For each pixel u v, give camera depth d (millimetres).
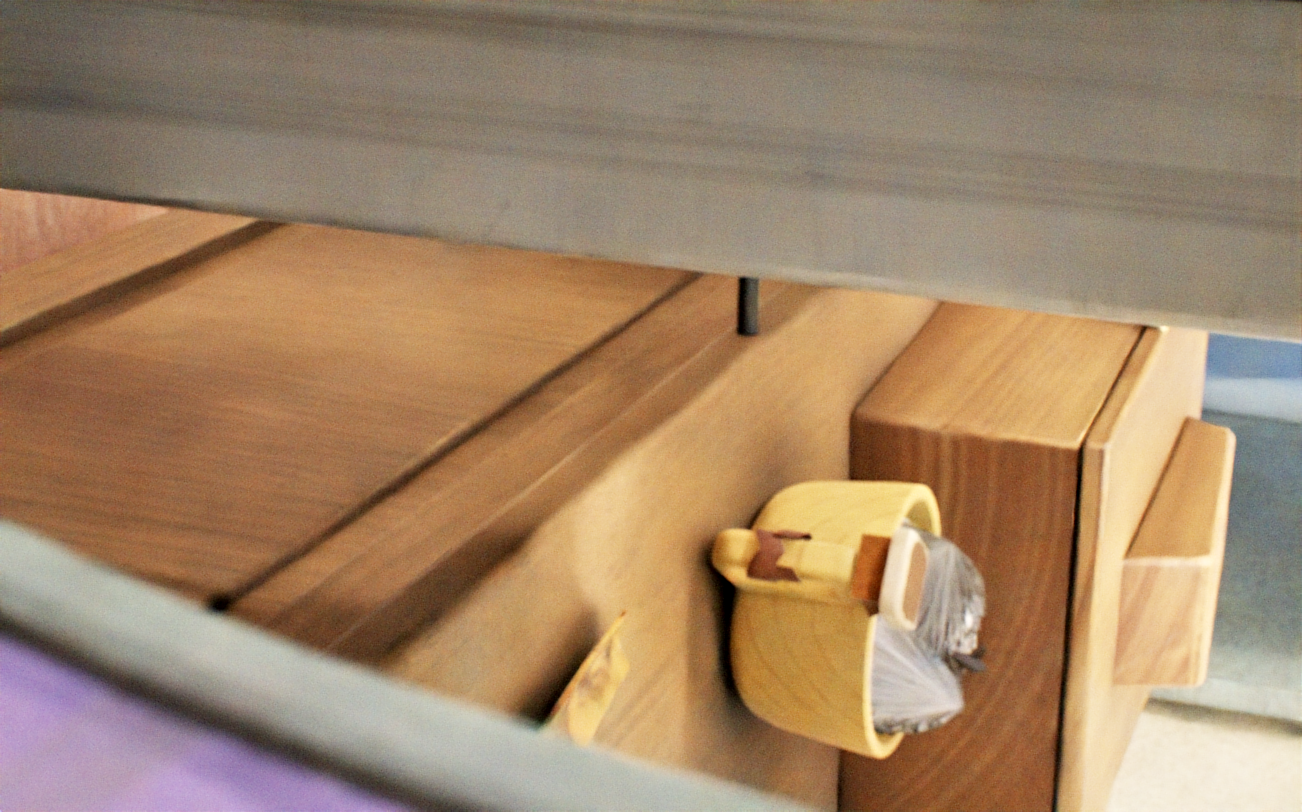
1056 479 979
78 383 914
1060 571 994
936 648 862
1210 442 1181
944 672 863
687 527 809
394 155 459
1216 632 1553
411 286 1062
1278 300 404
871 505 857
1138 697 1185
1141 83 395
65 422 868
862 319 1003
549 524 690
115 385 912
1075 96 400
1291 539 1720
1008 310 1137
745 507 873
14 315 991
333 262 1101
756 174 431
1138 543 1063
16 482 806
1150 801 1398
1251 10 382
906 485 875
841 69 414
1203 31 386
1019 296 423
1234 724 1502
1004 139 409
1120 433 987
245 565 737
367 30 447
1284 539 1720
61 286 1037
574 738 714
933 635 865
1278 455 1902
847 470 1013
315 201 471
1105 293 416
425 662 612
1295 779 1430
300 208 474
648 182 440
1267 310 406
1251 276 404
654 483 769
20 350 974
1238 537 1722
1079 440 975
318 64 455
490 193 455
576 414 879
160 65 469
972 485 995
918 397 1023
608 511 730
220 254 1134
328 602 702
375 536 779
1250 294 406
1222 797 1405
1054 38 397
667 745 821
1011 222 416
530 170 449
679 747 835
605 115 437
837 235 431
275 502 792
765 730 943
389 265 1097
